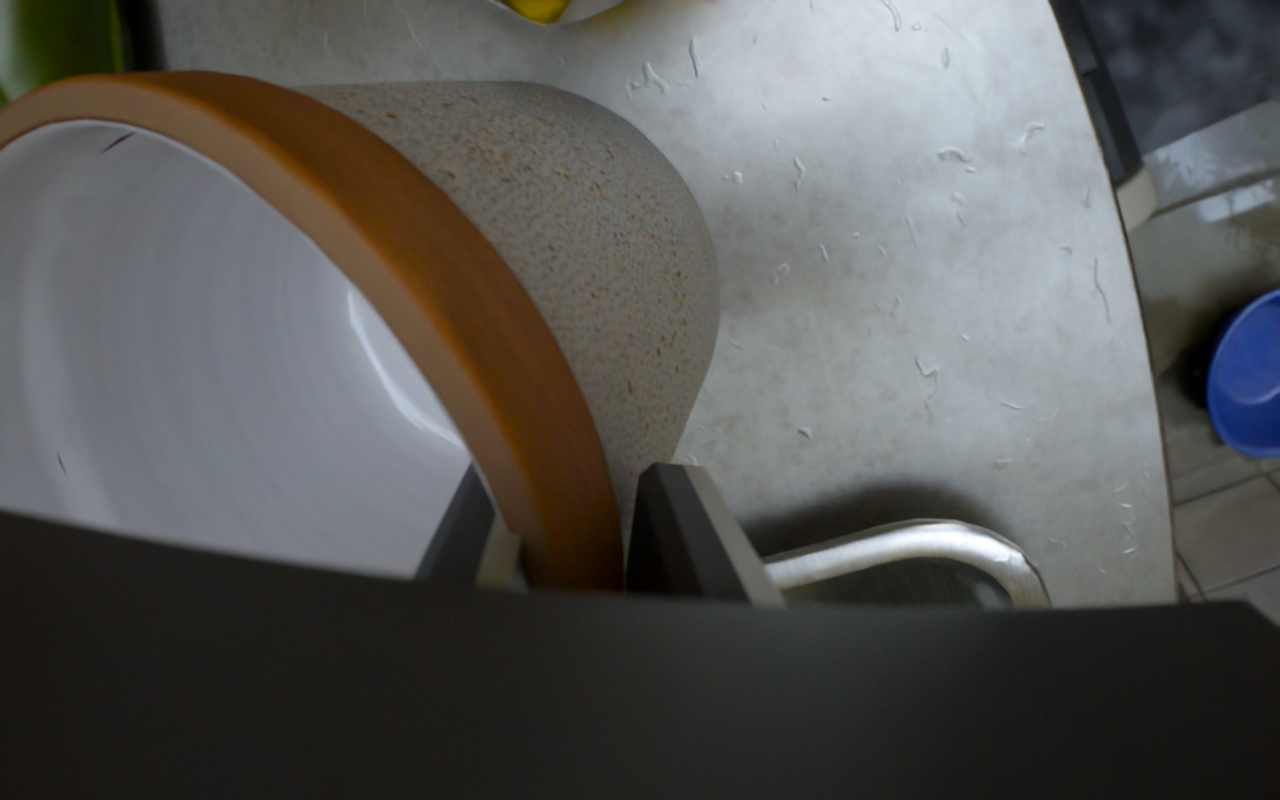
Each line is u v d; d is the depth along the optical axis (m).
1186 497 0.890
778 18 0.156
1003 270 0.165
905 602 0.210
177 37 0.197
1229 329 0.714
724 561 0.067
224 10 0.189
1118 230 0.152
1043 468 0.182
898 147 0.161
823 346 0.186
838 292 0.179
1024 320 0.168
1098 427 0.173
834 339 0.184
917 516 0.198
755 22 0.157
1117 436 0.172
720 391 0.199
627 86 0.172
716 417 0.203
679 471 0.096
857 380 0.187
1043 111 0.147
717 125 0.170
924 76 0.152
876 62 0.154
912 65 0.152
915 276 0.172
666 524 0.077
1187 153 0.720
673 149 0.175
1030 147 0.151
